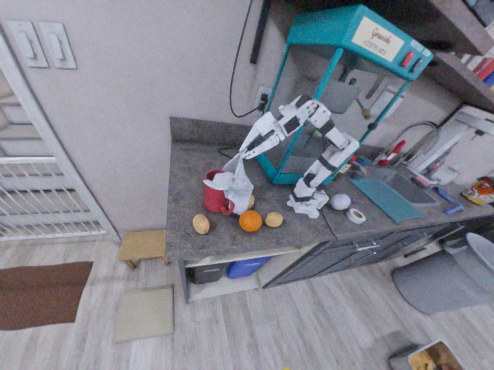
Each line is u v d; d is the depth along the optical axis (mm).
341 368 942
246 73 574
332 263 984
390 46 302
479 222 1725
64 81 466
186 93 585
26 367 675
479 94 592
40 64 413
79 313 886
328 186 684
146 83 532
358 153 1020
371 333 1119
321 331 1077
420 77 694
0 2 299
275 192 571
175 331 931
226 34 476
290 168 551
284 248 691
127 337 853
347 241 661
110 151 688
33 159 662
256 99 651
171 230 379
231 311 1067
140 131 654
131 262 1066
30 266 979
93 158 692
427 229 865
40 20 347
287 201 548
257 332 1009
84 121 572
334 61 316
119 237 1177
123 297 978
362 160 961
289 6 446
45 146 1176
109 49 440
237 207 390
